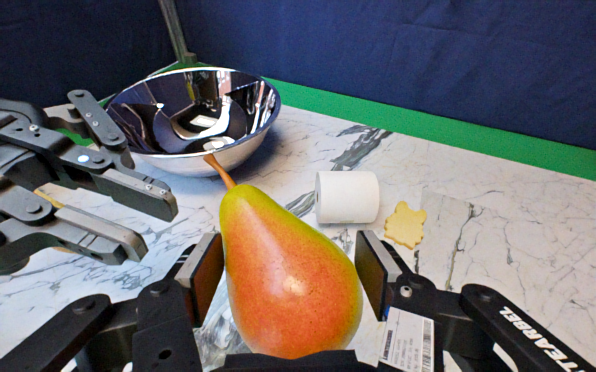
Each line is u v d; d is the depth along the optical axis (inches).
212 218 15.63
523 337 2.47
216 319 11.81
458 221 16.05
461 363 3.11
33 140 5.04
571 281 13.59
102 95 24.64
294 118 23.43
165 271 13.28
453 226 15.78
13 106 5.73
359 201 13.56
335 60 25.15
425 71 22.60
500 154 20.92
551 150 21.50
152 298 2.98
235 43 27.83
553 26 17.73
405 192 17.59
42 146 5.00
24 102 5.88
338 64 25.34
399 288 3.14
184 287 3.45
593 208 17.13
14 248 4.30
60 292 12.41
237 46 28.01
